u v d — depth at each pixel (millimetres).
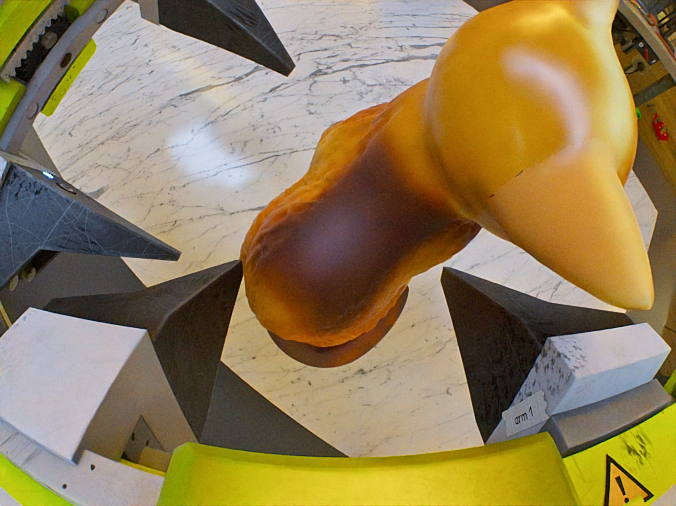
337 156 78
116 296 61
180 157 247
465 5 282
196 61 254
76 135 240
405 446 243
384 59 266
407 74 266
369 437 242
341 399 243
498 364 66
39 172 61
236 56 257
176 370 56
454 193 52
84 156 240
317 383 242
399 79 265
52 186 57
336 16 267
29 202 52
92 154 240
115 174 241
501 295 76
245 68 256
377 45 267
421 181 58
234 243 245
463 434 247
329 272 72
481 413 70
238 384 239
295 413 239
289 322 80
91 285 234
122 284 237
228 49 92
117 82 247
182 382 58
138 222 240
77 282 232
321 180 81
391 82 265
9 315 219
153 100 248
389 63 266
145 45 252
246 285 91
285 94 257
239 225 247
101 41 248
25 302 224
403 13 273
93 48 80
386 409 244
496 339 69
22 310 223
